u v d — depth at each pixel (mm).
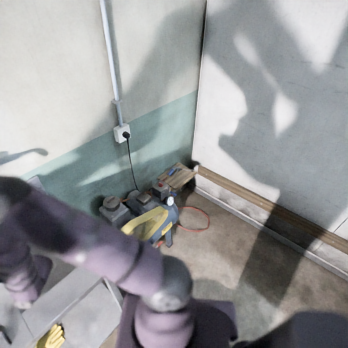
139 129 1333
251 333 1333
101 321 1199
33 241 356
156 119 1413
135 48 1037
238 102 1432
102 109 1058
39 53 743
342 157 1178
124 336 522
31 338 627
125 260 381
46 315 673
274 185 1578
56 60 796
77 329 1168
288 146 1357
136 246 404
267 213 1762
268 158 1498
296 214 1569
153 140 1494
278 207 1621
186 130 1771
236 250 1766
